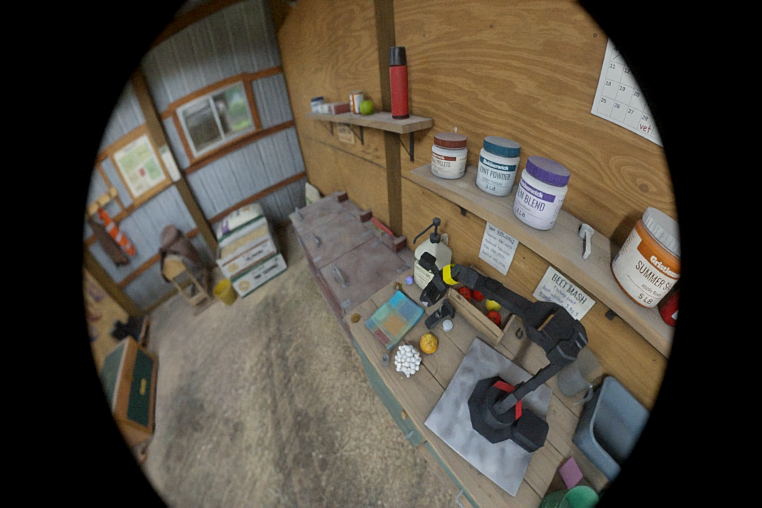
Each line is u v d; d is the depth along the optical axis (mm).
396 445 1220
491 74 492
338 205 1870
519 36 365
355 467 1134
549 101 396
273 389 1527
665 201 230
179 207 2038
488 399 542
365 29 787
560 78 342
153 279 2085
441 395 659
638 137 242
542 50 340
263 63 1900
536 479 411
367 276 1241
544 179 369
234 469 1063
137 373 1220
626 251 272
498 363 686
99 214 1201
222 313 2111
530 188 404
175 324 2014
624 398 402
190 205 2013
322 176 2348
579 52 271
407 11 577
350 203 1871
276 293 2268
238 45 1608
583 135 360
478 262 904
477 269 907
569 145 404
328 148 1840
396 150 1059
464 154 595
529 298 723
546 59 345
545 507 324
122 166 1292
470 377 671
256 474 1063
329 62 1175
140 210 1665
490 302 818
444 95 670
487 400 542
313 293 2218
